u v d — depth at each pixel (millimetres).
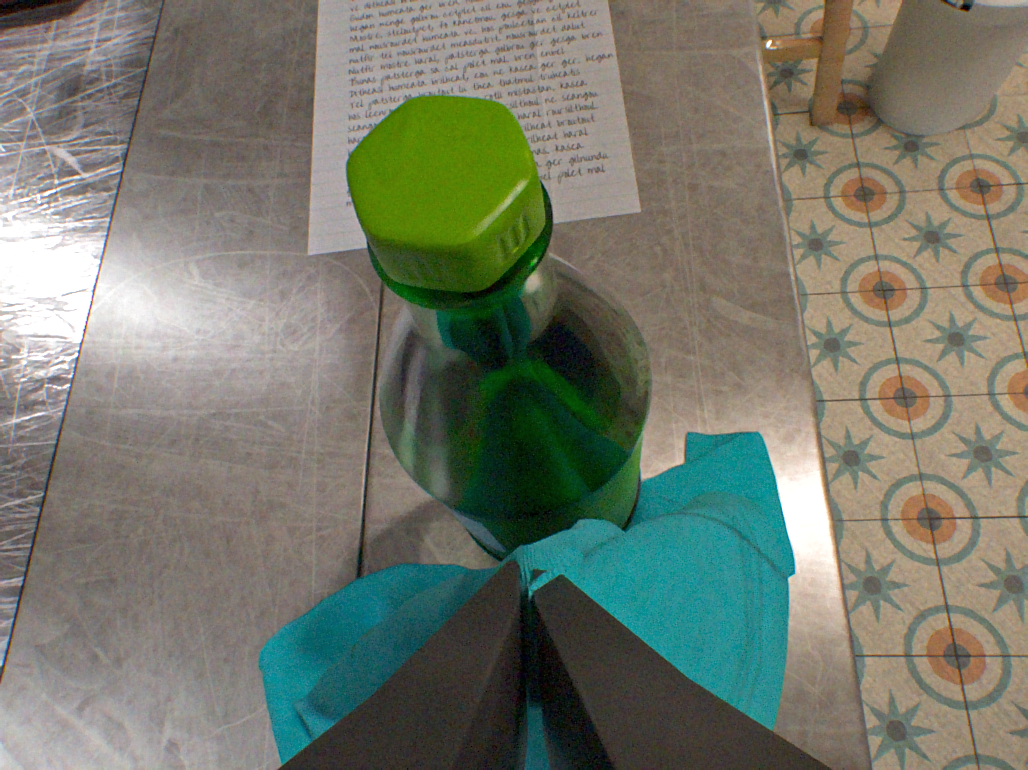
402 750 56
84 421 357
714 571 133
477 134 100
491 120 101
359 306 362
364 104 408
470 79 405
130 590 324
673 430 319
